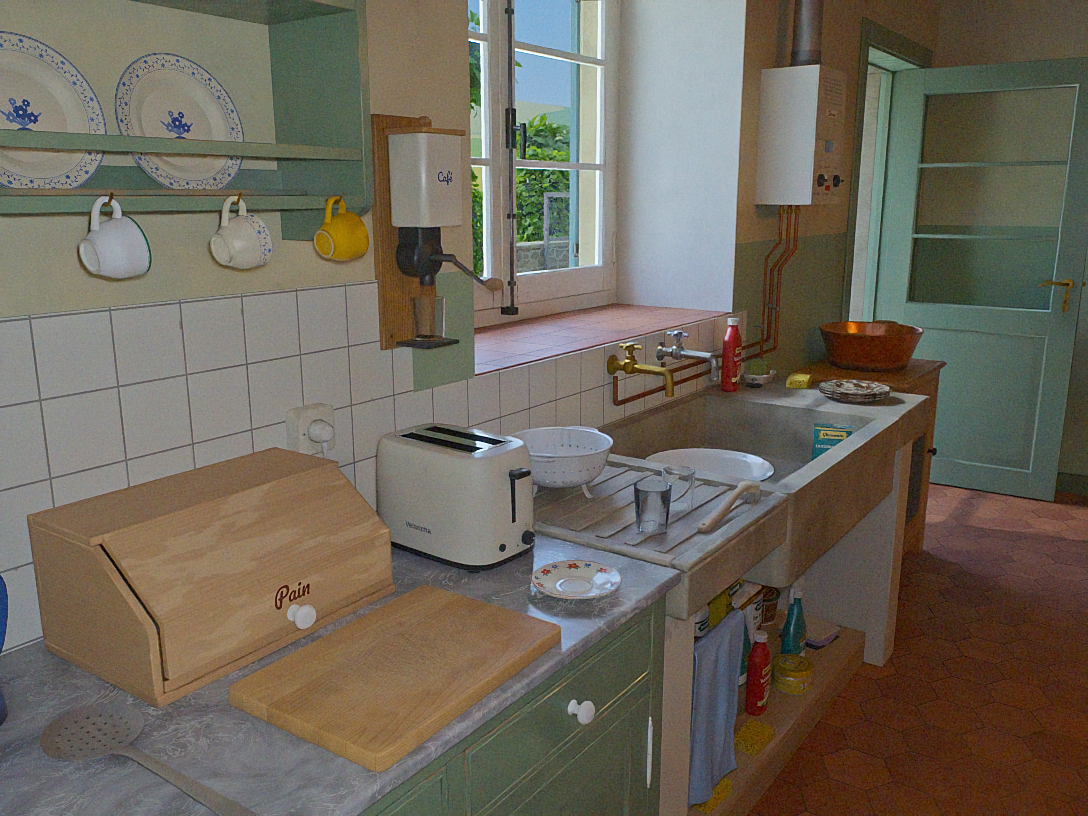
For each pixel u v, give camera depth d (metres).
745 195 2.937
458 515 1.446
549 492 1.900
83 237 1.230
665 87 2.964
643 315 2.889
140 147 1.073
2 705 1.047
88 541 1.097
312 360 1.567
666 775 1.625
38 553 1.178
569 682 1.262
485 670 1.121
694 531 1.667
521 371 2.062
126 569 1.087
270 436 1.516
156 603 1.074
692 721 1.706
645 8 2.954
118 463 1.304
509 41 2.517
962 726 2.557
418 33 1.680
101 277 1.257
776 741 2.308
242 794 0.924
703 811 2.044
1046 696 2.709
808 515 1.955
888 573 2.808
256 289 1.465
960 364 4.520
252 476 1.336
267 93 1.434
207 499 1.235
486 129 2.536
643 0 2.953
